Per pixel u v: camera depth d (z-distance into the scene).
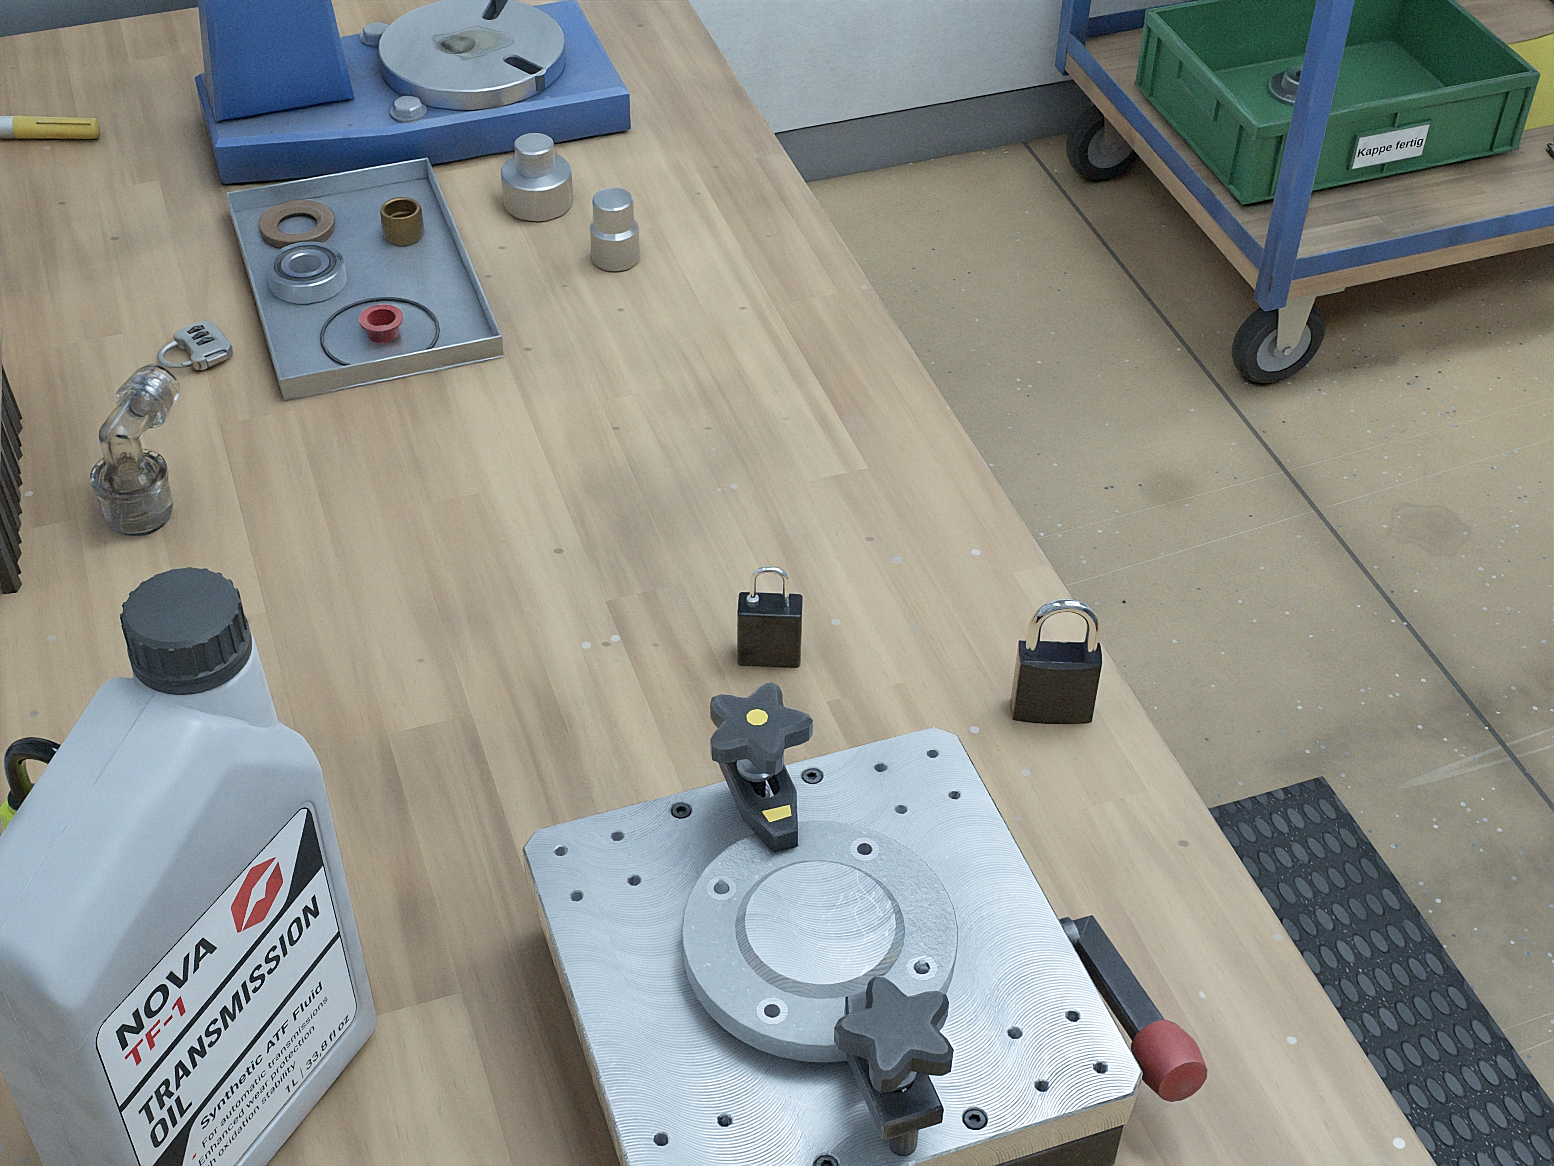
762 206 1.341
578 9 1.451
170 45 1.478
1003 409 2.611
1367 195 2.609
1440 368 2.681
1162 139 2.647
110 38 1.484
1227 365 2.680
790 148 2.922
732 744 0.842
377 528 1.118
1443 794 2.167
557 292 1.272
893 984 0.759
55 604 1.074
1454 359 2.695
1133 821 0.979
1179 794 0.991
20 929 0.676
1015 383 2.648
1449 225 2.563
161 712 0.705
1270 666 2.296
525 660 1.049
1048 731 1.019
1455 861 2.103
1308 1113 0.867
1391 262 2.514
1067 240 2.876
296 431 1.175
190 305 1.259
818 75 2.852
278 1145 0.841
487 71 1.361
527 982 0.910
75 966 0.678
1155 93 2.736
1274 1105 0.870
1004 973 0.836
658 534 1.117
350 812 0.977
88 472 1.148
